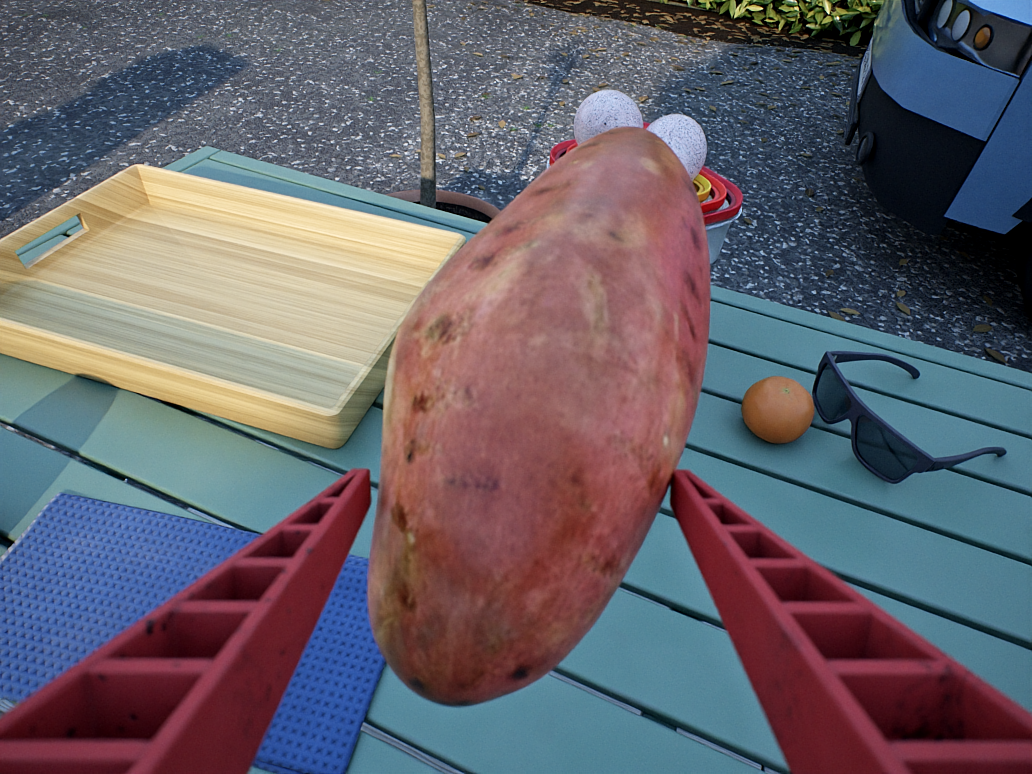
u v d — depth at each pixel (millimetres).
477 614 129
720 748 1102
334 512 128
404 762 401
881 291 2169
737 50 4074
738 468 591
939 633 485
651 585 499
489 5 4486
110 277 730
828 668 80
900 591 509
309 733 406
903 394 679
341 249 800
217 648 94
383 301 729
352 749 401
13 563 476
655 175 192
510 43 3892
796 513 558
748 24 4512
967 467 609
